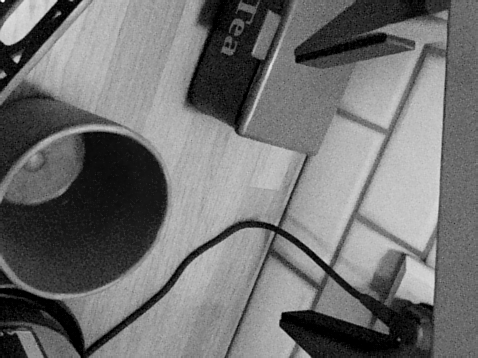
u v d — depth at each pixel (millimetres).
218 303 573
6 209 379
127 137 325
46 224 387
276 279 570
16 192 388
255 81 394
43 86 379
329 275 480
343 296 511
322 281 532
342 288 513
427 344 415
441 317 85
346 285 465
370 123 513
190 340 569
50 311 437
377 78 511
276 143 423
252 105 395
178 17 418
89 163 407
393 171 489
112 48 397
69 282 346
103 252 369
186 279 532
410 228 472
